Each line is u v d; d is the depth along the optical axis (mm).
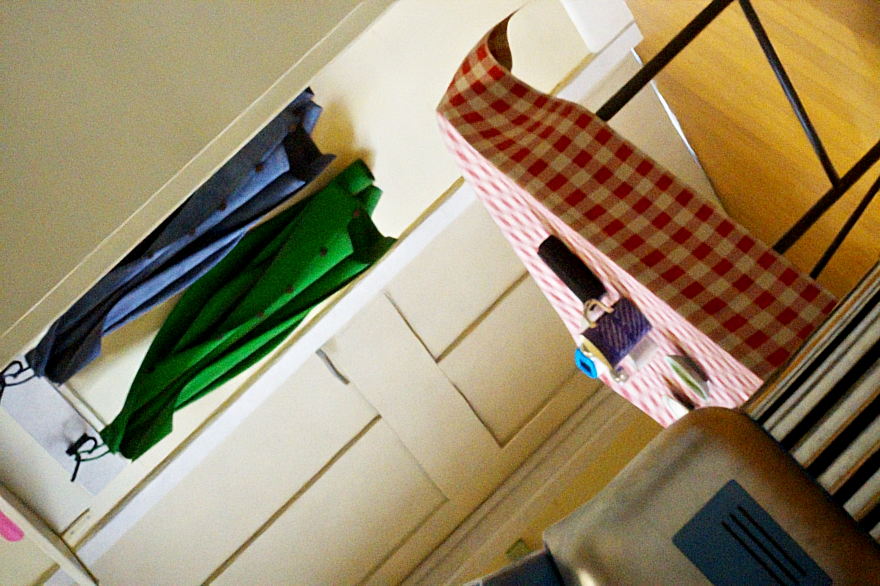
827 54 4800
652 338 3985
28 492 5292
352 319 5775
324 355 5691
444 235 5851
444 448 6156
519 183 3824
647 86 6012
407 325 5890
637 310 3884
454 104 3989
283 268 5260
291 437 5848
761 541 2890
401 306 5871
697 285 3582
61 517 5378
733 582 2878
